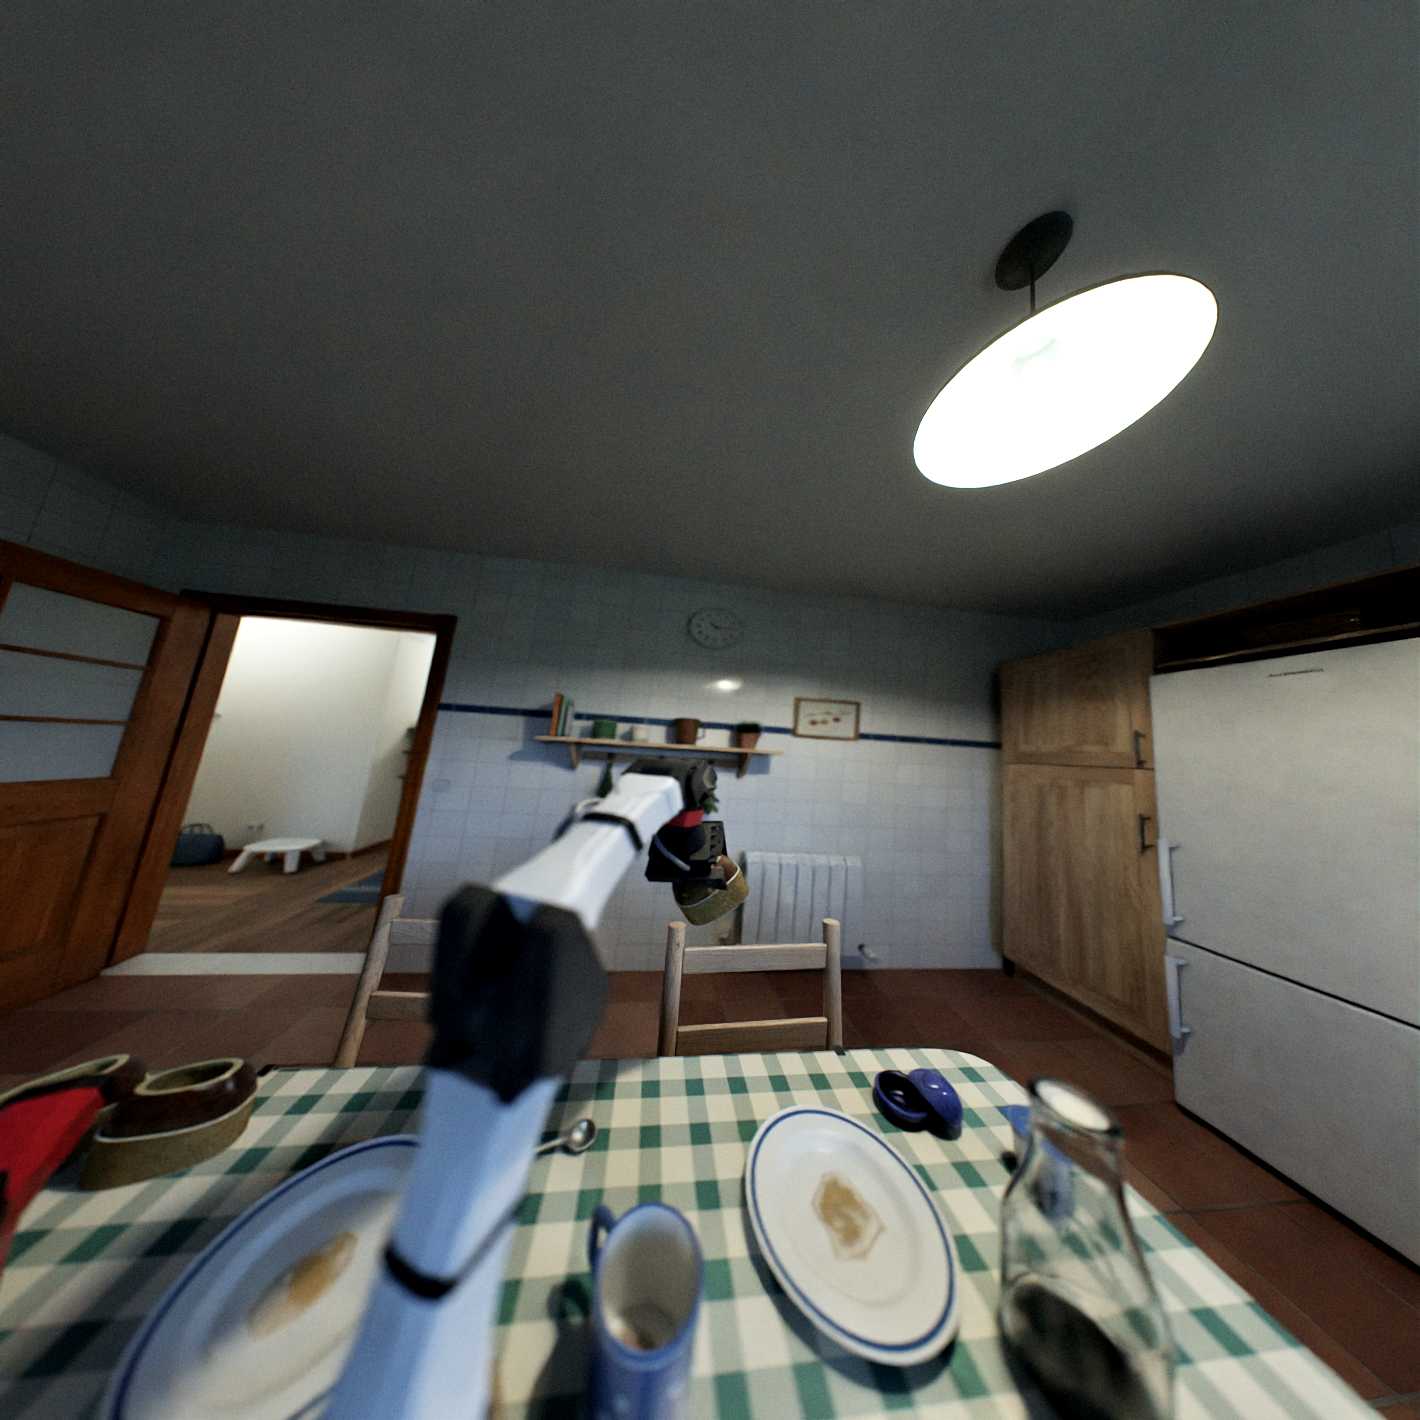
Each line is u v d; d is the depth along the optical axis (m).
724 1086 0.496
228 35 0.475
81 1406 0.239
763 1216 0.348
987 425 0.693
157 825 1.543
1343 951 0.882
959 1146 0.437
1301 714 0.981
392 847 1.578
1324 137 0.499
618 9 0.442
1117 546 1.419
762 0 0.432
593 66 0.480
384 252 0.681
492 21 0.454
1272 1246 0.805
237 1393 0.245
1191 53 0.447
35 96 0.531
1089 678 1.547
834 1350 0.281
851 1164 0.406
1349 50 0.440
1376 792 0.866
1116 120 0.496
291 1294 0.288
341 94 0.514
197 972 1.461
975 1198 0.385
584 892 0.235
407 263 0.695
